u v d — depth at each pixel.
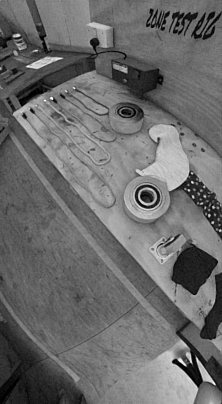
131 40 0.315
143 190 0.375
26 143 1.585
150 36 0.273
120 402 0.787
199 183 0.421
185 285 0.327
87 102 0.547
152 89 0.457
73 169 0.456
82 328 1.033
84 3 0.533
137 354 0.927
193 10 0.214
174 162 0.438
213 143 0.442
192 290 0.323
